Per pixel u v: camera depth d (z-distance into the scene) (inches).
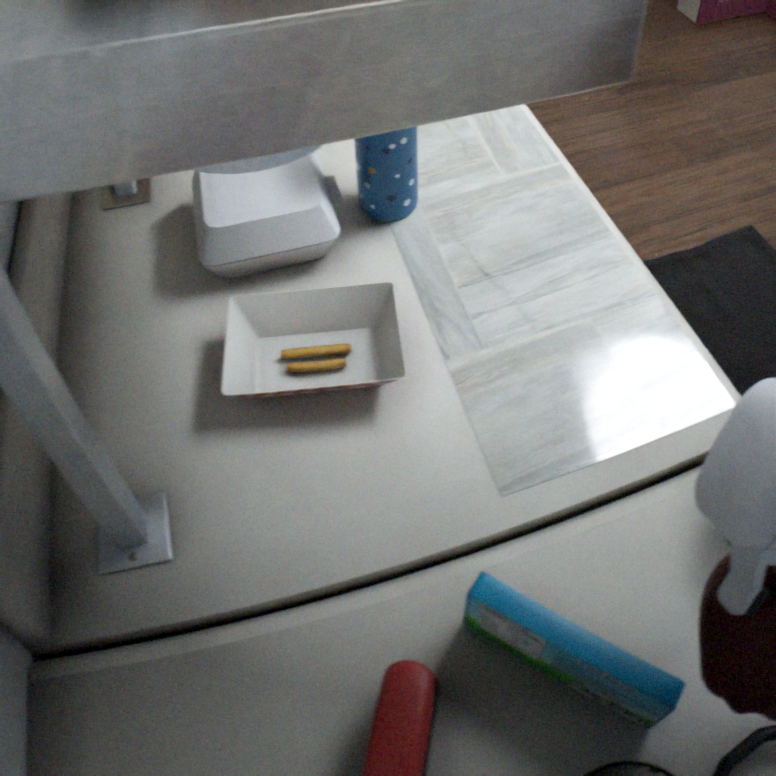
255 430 23.51
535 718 15.90
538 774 14.65
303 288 29.00
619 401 24.50
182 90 11.23
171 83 11.10
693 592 18.68
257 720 15.72
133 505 19.39
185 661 16.93
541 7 12.68
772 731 14.56
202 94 11.38
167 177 34.63
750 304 71.15
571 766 14.79
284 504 21.27
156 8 11.47
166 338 26.65
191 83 11.22
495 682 16.77
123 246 30.66
